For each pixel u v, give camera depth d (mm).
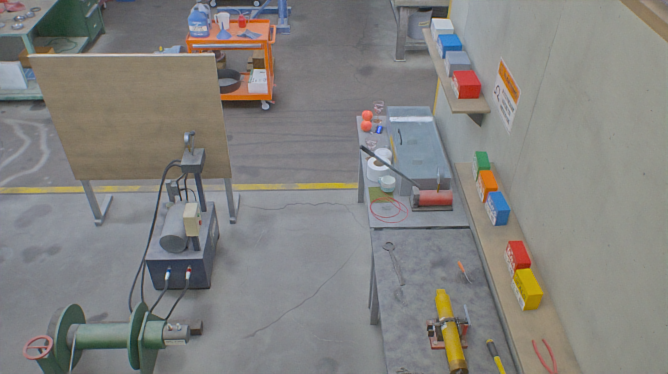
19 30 5261
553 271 2185
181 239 3694
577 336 1990
